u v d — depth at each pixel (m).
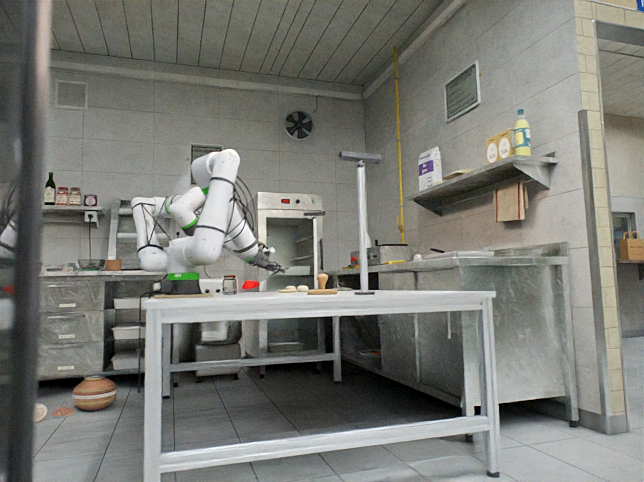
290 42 4.151
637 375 3.565
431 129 3.746
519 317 2.350
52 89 4.142
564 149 2.475
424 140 3.849
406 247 3.378
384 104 4.579
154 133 4.369
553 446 2.084
